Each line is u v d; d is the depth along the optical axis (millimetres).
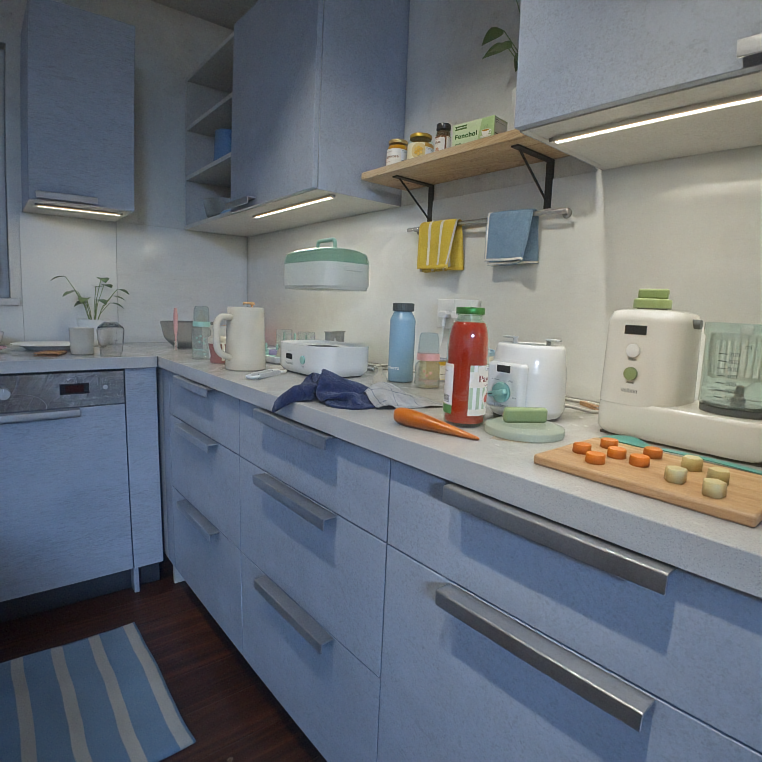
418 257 1538
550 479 604
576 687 548
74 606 1743
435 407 1030
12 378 1504
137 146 2175
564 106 828
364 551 901
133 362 1717
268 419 1090
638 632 522
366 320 1843
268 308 2433
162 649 1555
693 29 665
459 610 683
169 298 2359
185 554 1735
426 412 975
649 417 786
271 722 1296
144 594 1851
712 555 447
